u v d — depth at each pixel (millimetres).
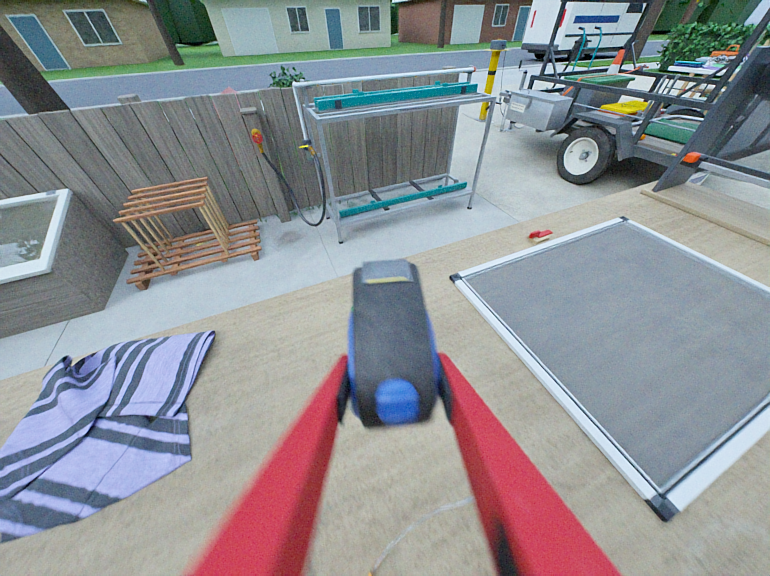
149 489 276
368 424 106
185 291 1687
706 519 249
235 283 1730
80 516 259
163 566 235
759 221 589
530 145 3513
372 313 106
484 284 482
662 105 2656
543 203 2394
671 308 432
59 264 1390
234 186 2005
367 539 246
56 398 331
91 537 249
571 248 552
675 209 655
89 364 370
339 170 2254
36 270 1300
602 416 317
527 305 444
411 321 105
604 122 2212
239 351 393
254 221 2131
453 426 95
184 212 1981
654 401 328
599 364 365
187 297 1649
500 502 54
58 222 1469
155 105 1548
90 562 237
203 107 1641
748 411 315
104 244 1765
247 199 2105
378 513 259
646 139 2240
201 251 1989
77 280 1469
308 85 1518
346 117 1463
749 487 265
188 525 255
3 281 1271
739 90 544
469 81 1903
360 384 98
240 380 360
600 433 297
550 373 350
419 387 98
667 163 2050
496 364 369
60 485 277
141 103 1519
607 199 698
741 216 605
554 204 2377
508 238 582
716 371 353
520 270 501
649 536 242
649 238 571
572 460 286
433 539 245
